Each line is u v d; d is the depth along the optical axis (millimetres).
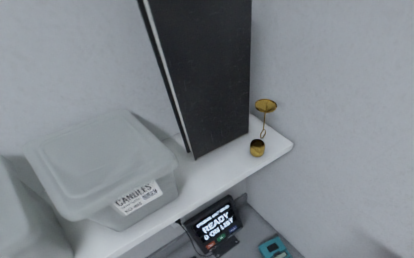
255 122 572
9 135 326
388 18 283
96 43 319
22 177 375
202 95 376
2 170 350
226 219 817
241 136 532
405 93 318
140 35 348
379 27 296
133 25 333
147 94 419
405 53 291
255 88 557
